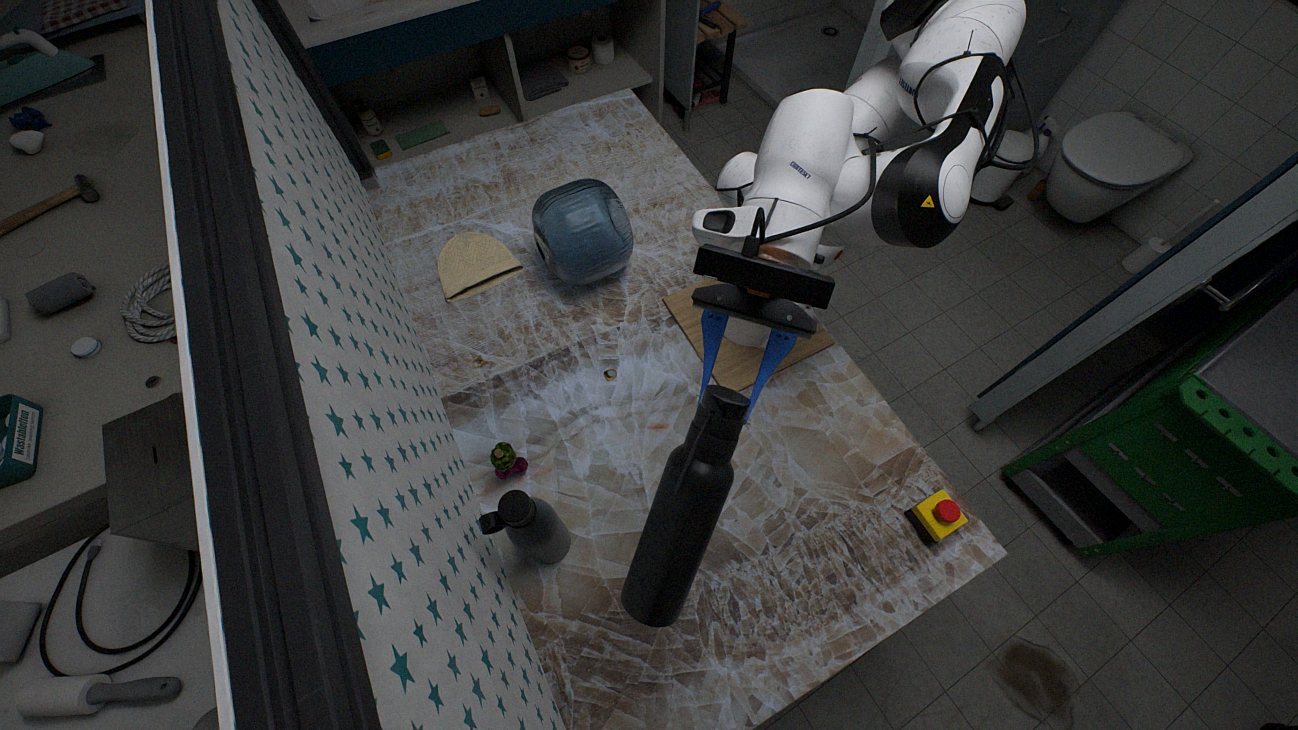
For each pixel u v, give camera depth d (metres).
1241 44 1.812
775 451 1.030
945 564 0.931
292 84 1.004
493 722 0.515
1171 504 1.310
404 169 1.396
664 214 1.329
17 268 1.063
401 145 2.193
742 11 2.885
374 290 0.905
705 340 0.537
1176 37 1.951
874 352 2.051
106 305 1.022
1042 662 1.540
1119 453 1.363
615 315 1.177
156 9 0.480
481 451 1.019
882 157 0.506
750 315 0.530
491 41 2.085
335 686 0.229
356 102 2.093
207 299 0.323
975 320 2.133
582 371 1.108
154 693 0.724
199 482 0.267
